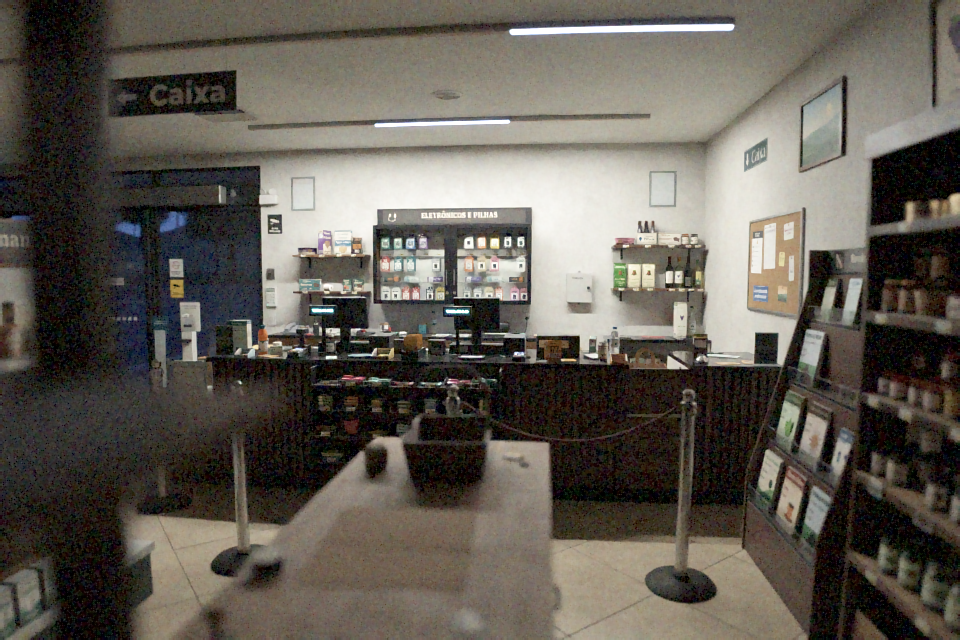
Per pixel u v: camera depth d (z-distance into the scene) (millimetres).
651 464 3930
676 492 3947
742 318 4633
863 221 2829
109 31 479
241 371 4177
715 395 3830
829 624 2384
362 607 1100
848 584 2197
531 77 3861
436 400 3874
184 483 4292
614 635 2482
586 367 3880
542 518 1517
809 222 3437
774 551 2832
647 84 3975
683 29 2955
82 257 460
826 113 3184
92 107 464
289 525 1464
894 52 2528
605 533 3498
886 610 2160
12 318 2276
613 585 2898
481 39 3225
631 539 3414
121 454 269
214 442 340
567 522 3662
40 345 470
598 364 3871
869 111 2755
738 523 3611
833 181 3134
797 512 2706
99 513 247
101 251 480
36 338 470
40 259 464
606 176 5823
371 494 1682
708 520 3665
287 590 1156
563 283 5949
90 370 469
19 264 2463
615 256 5875
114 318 496
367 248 6128
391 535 1414
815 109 3318
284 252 6224
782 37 3111
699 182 5735
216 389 448
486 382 3830
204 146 5871
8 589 1956
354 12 2871
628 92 4161
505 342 4305
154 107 3027
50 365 471
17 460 256
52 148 456
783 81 3793
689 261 5724
